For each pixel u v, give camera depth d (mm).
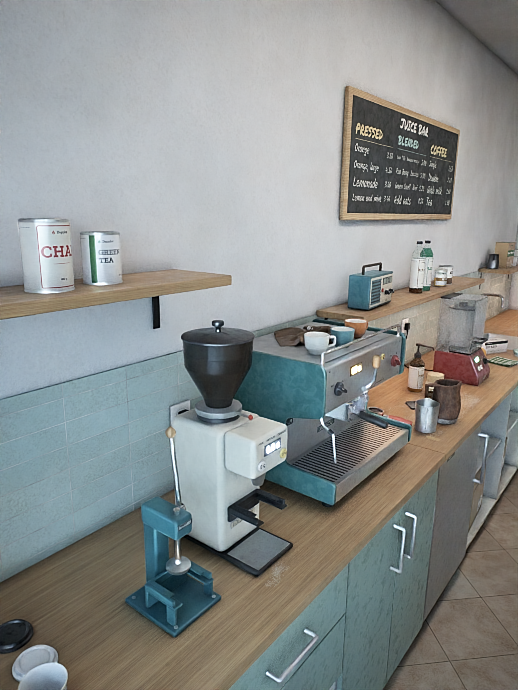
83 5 1215
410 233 2932
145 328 1518
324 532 1487
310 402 1536
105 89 1294
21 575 1298
